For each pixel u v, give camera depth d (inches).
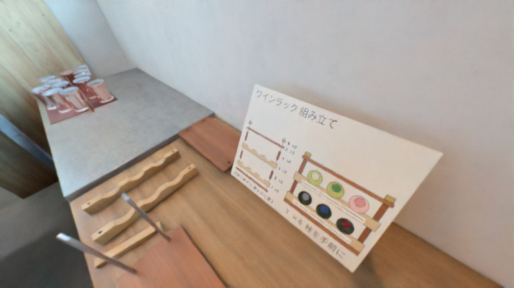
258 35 19.02
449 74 10.94
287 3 15.32
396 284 15.21
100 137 30.27
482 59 9.80
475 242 14.81
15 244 39.94
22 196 55.17
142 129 31.54
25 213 45.43
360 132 13.52
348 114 16.67
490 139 11.16
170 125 32.15
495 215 12.96
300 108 16.28
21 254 38.38
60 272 35.69
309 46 15.91
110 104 38.67
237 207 20.88
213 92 31.73
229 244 17.97
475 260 15.56
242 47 21.47
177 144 29.46
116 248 17.39
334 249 15.92
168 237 17.38
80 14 49.50
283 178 18.38
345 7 12.74
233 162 24.42
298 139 16.79
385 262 16.39
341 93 16.11
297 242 17.89
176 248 17.22
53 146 28.95
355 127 13.68
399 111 13.74
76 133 31.34
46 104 36.73
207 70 29.39
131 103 38.68
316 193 16.33
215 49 25.17
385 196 13.02
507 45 9.04
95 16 51.82
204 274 15.60
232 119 32.02
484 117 10.85
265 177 19.86
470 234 14.76
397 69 12.52
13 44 42.37
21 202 47.84
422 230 17.56
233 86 26.74
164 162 25.44
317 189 16.22
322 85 16.96
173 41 32.18
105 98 38.64
